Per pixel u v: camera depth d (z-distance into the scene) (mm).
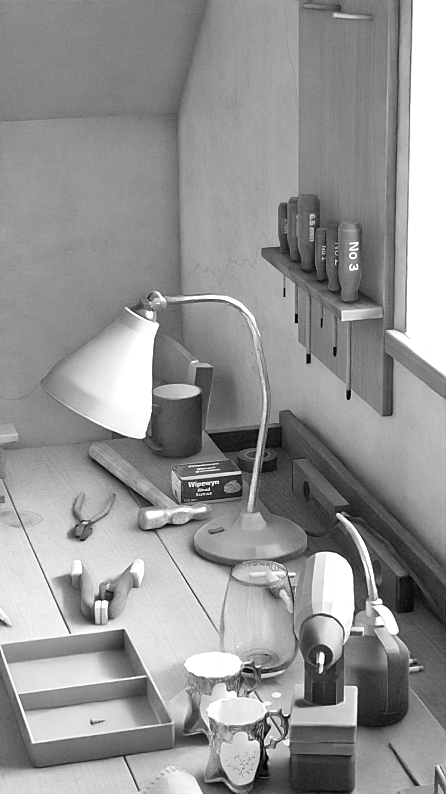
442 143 2309
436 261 2356
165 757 1860
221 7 3116
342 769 1774
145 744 1865
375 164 2383
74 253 3527
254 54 2945
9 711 1958
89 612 2167
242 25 2998
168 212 3553
